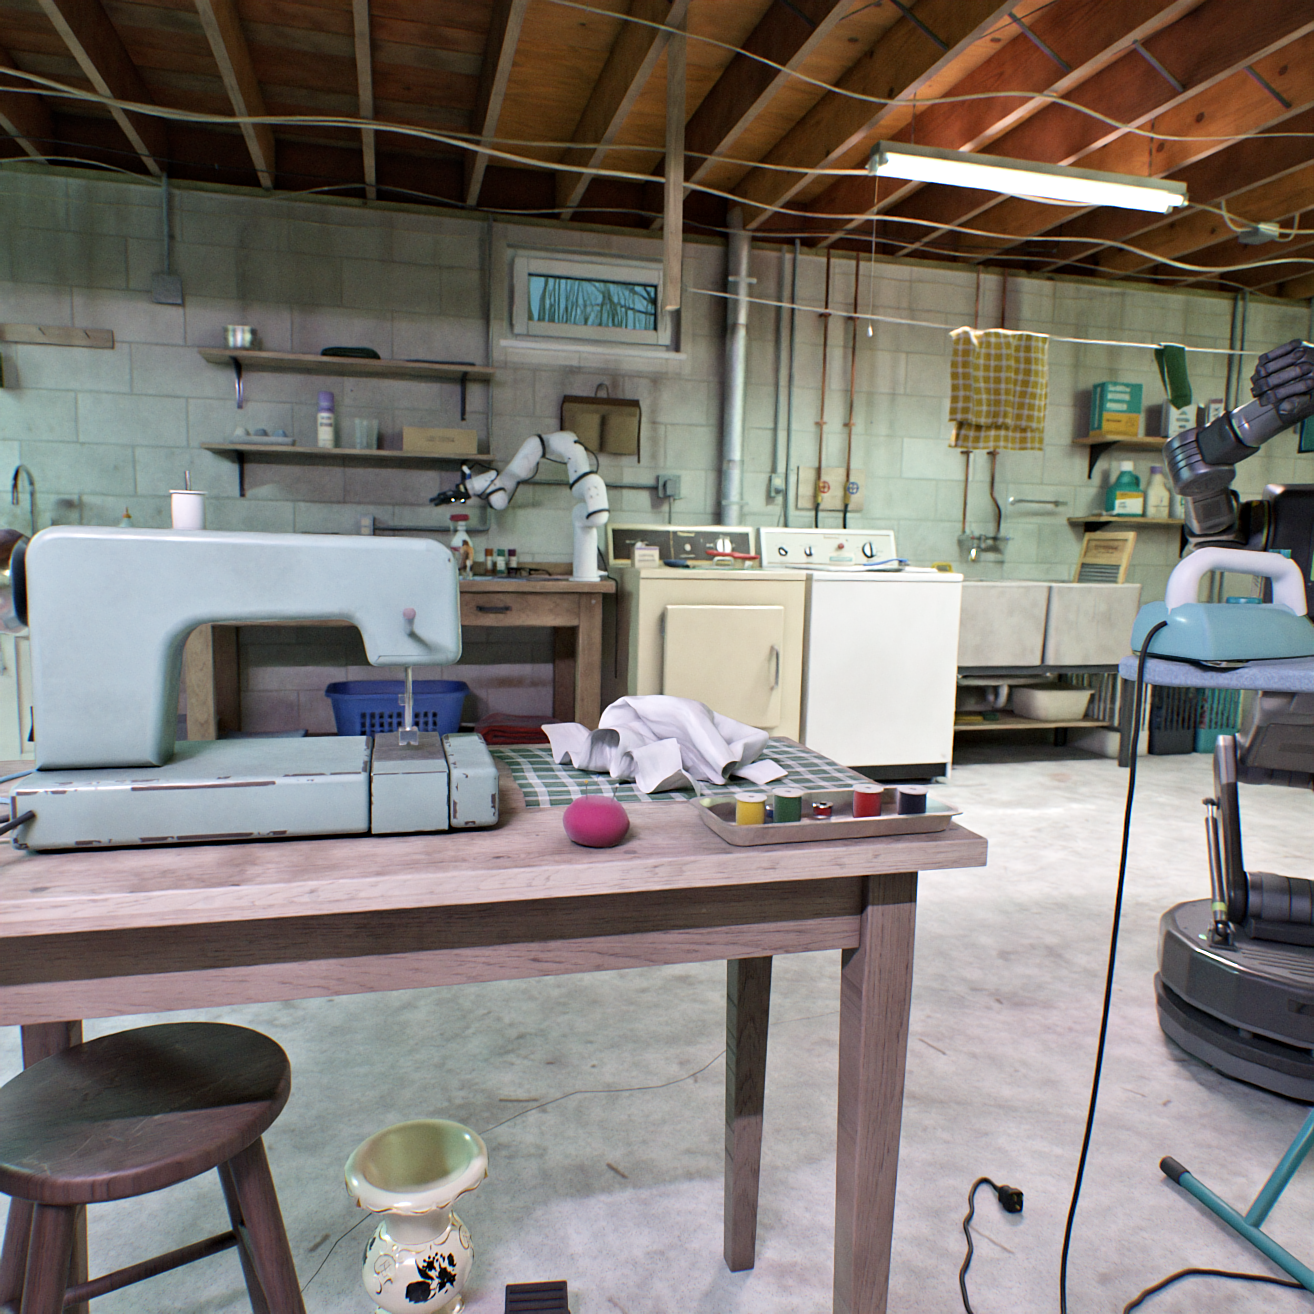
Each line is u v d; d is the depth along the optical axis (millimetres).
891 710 4149
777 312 4619
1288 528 1839
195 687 3537
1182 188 3577
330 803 866
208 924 811
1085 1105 1825
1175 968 1994
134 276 3917
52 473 3925
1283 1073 1808
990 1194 1567
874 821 907
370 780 879
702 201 4588
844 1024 1010
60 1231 895
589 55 3330
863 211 4164
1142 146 3717
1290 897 1977
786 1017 2139
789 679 3985
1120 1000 2257
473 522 4371
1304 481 5526
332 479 4198
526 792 1055
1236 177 3793
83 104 3811
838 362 4727
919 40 2939
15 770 1105
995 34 3136
